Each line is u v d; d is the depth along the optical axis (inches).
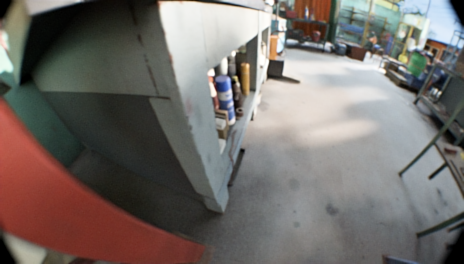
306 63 102.22
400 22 115.58
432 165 26.92
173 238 12.16
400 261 11.30
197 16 7.49
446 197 16.83
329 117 51.82
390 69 92.30
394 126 45.07
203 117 11.31
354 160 36.13
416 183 25.00
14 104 17.10
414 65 77.93
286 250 22.54
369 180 30.44
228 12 12.12
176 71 7.10
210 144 13.71
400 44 128.99
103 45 7.00
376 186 28.62
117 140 17.34
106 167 38.97
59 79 12.76
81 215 4.06
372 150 37.75
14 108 17.26
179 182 19.13
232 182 34.97
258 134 47.24
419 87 68.13
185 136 10.52
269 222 27.35
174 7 5.53
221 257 22.58
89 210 4.49
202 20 8.07
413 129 42.22
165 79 7.44
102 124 15.82
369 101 60.48
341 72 90.71
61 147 35.04
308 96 63.96
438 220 14.17
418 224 16.84
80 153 43.23
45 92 21.13
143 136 13.27
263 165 38.45
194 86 9.16
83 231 4.00
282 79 78.45
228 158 24.24
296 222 26.56
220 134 25.66
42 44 7.01
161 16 5.07
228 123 28.62
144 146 14.87
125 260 6.19
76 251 3.38
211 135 13.58
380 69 109.79
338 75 85.65
